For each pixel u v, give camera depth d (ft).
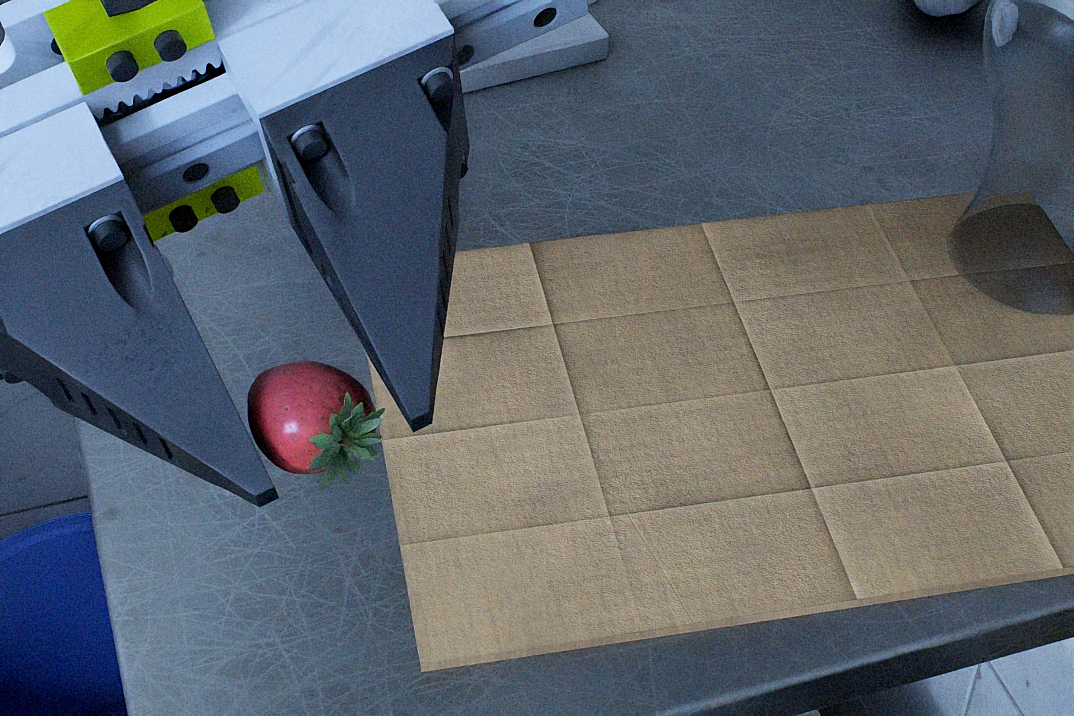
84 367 1.052
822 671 1.871
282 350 2.248
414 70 1.114
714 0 2.895
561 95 2.684
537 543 1.985
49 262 1.062
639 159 2.560
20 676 4.492
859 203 2.483
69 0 1.098
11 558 4.337
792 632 1.908
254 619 1.919
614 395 2.167
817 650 1.889
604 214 2.462
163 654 1.883
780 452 2.094
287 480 2.076
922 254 2.376
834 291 2.317
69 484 4.940
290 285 2.344
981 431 2.121
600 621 1.901
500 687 1.852
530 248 2.383
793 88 2.701
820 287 2.323
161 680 1.857
